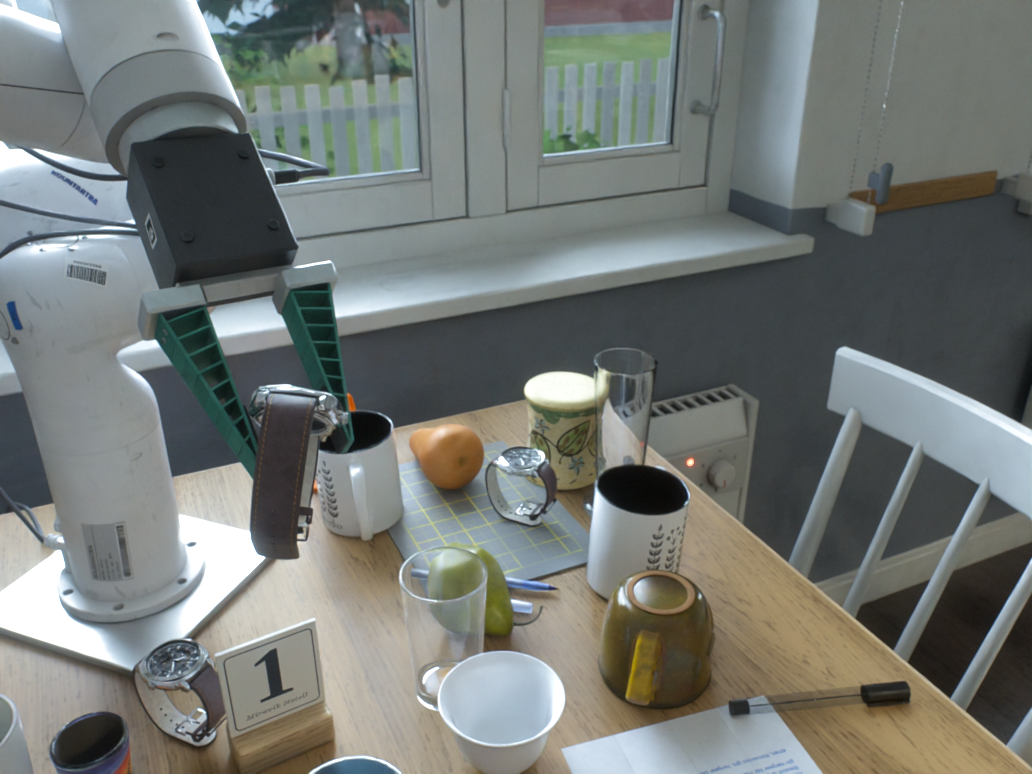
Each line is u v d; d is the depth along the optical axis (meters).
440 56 1.257
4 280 0.664
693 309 1.427
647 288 1.372
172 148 0.469
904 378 0.976
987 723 1.649
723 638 0.775
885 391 0.998
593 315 1.350
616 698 0.716
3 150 0.751
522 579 0.841
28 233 0.728
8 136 0.530
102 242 0.704
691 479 1.429
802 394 1.612
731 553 0.880
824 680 0.732
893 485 1.834
